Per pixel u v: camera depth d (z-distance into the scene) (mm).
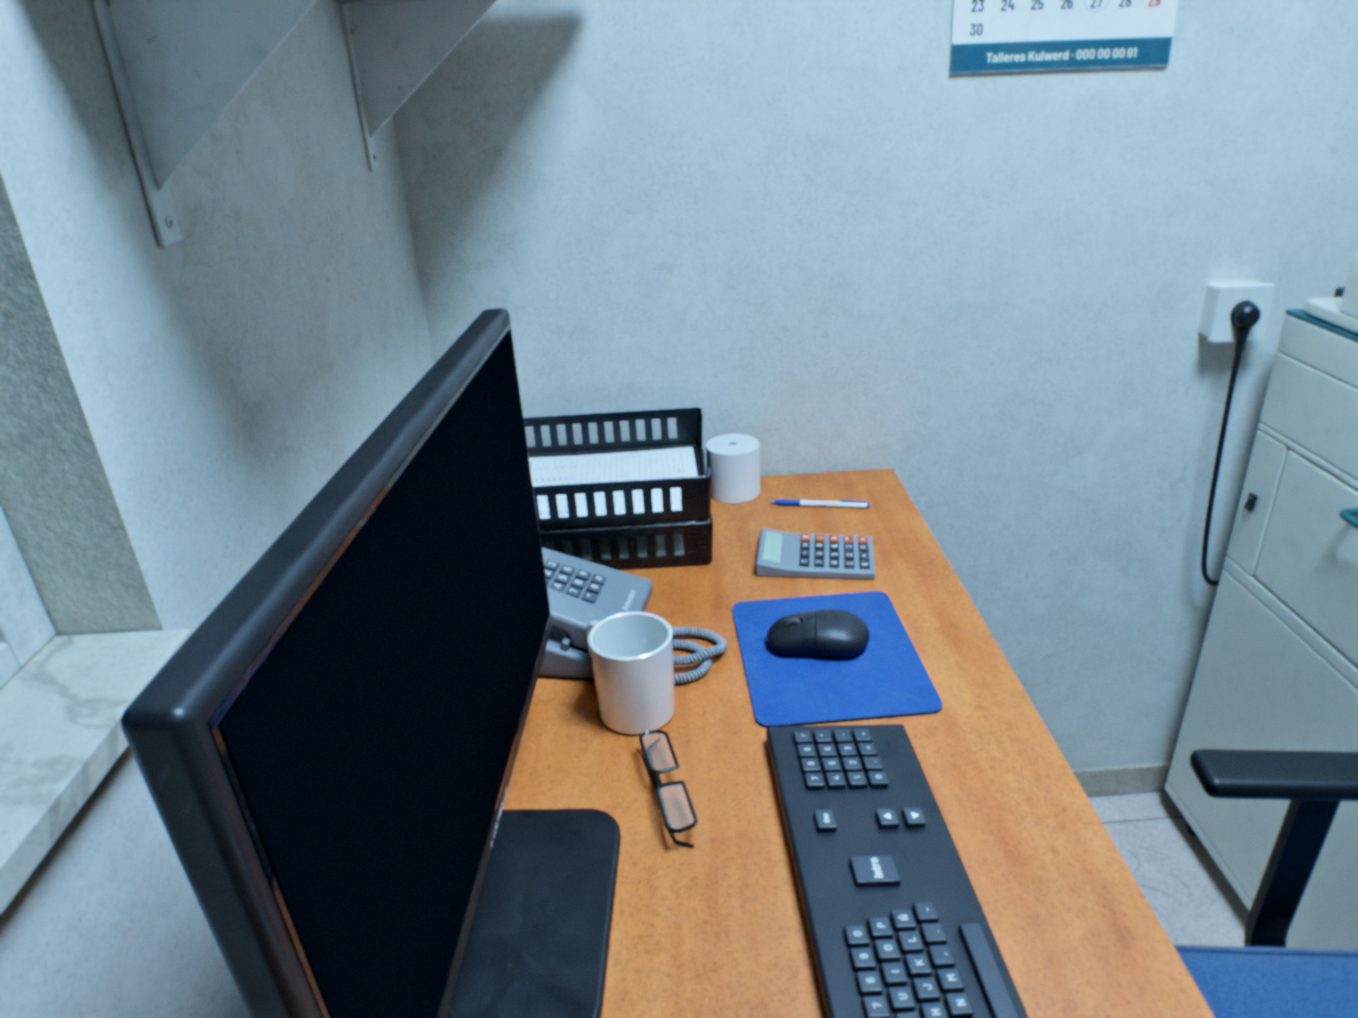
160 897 569
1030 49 1158
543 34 1142
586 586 1064
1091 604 1561
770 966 644
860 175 1230
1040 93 1187
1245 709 1423
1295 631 1292
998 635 1586
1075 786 784
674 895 705
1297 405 1260
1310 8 1143
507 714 670
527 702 744
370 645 416
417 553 485
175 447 623
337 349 944
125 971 527
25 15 484
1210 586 1551
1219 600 1481
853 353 1346
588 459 1329
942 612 1043
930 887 682
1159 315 1329
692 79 1171
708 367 1350
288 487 805
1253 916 995
